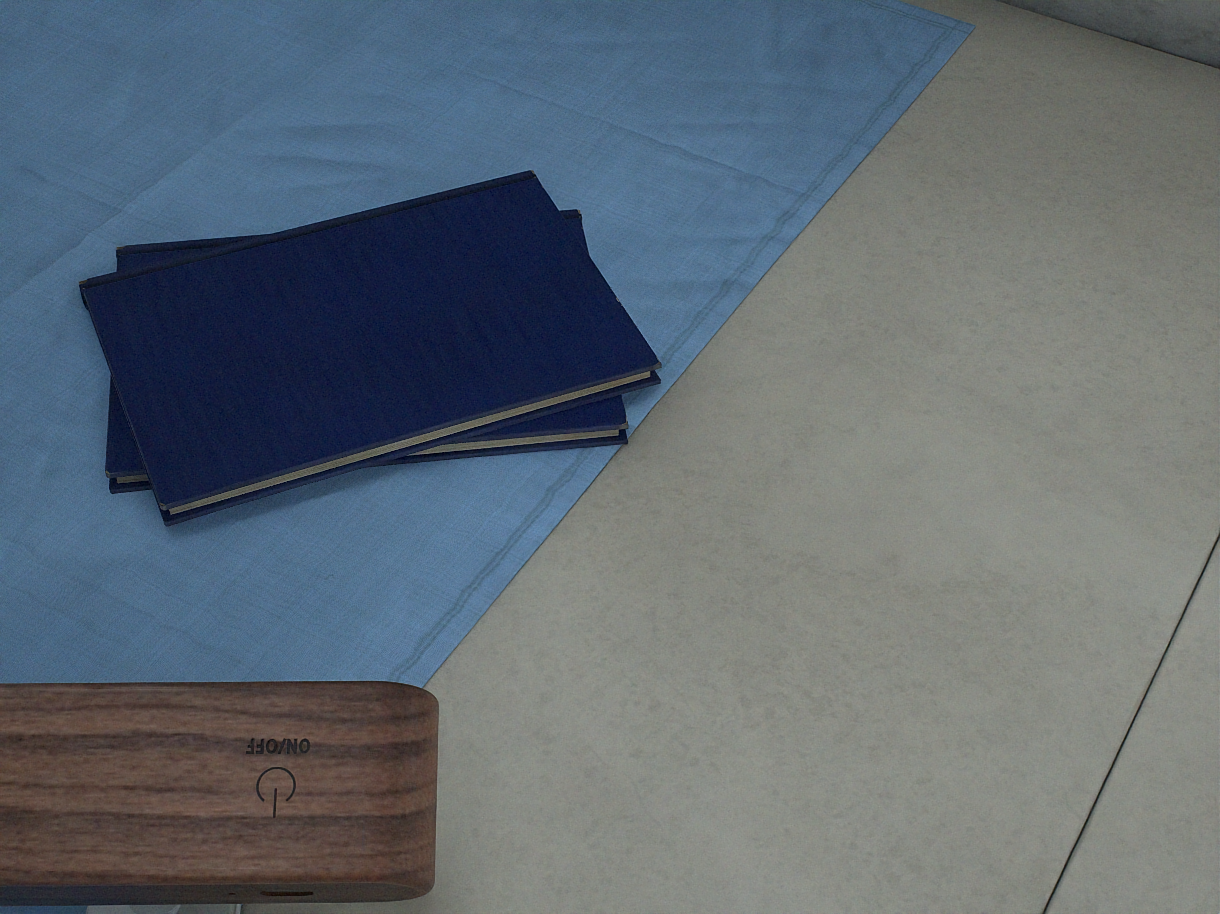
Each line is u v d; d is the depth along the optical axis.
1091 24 0.880
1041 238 0.763
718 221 0.766
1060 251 0.757
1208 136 0.818
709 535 0.641
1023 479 0.663
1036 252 0.757
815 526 0.645
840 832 0.556
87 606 0.612
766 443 0.674
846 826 0.557
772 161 0.797
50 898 0.461
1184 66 0.857
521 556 0.631
